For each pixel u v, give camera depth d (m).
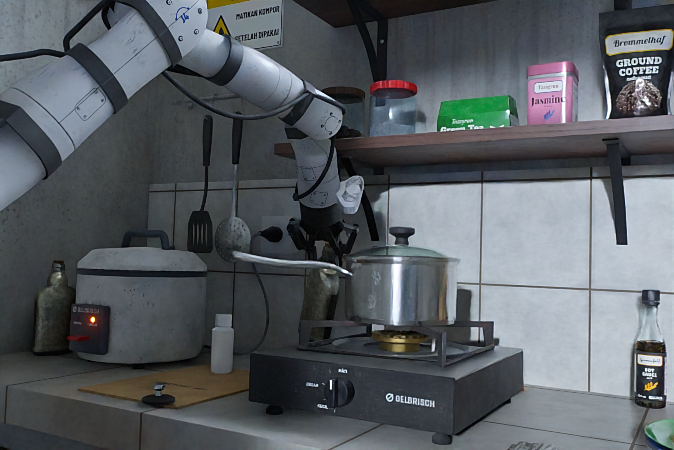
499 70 1.276
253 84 0.914
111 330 1.210
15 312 1.379
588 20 1.200
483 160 1.252
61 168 1.478
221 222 1.504
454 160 1.263
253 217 1.537
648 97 1.050
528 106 1.097
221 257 1.503
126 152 1.644
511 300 1.227
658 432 0.751
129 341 1.208
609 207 1.153
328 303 1.238
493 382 0.908
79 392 1.016
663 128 0.926
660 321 1.102
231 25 1.613
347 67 1.447
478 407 0.848
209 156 1.542
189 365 1.292
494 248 1.249
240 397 1.016
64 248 1.485
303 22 1.513
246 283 1.535
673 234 1.100
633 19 1.089
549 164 1.218
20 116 0.661
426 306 0.921
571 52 1.211
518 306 1.220
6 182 0.665
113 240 1.608
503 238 1.242
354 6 1.288
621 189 1.085
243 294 1.538
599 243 1.157
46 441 1.012
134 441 0.904
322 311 1.241
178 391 1.027
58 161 0.707
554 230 1.197
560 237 1.191
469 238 1.275
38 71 0.701
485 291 1.253
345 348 0.984
